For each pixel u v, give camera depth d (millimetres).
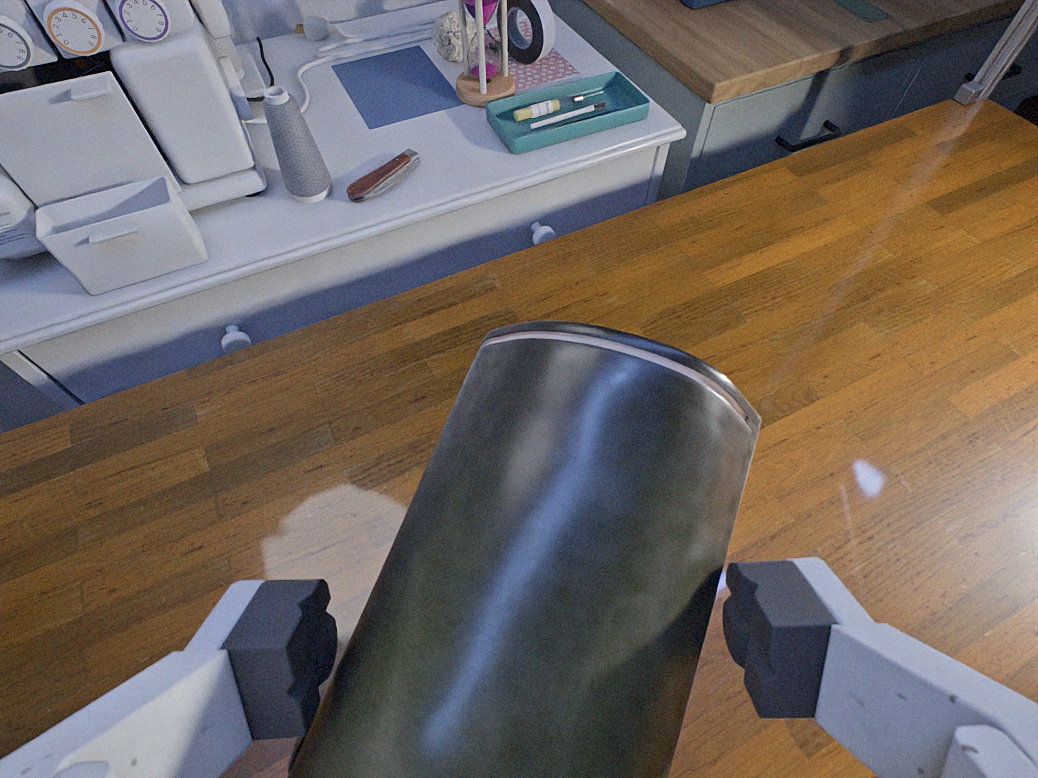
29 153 486
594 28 920
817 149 615
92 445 413
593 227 545
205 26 544
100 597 353
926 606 351
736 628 93
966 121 646
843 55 781
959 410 431
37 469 402
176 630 343
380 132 691
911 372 450
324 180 606
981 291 499
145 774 71
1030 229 544
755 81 742
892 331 474
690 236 538
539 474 88
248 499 390
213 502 388
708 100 736
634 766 79
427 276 713
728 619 97
